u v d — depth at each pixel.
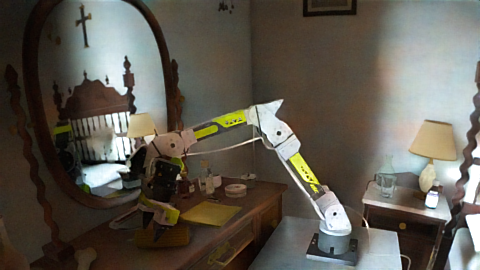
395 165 1.442
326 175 1.657
